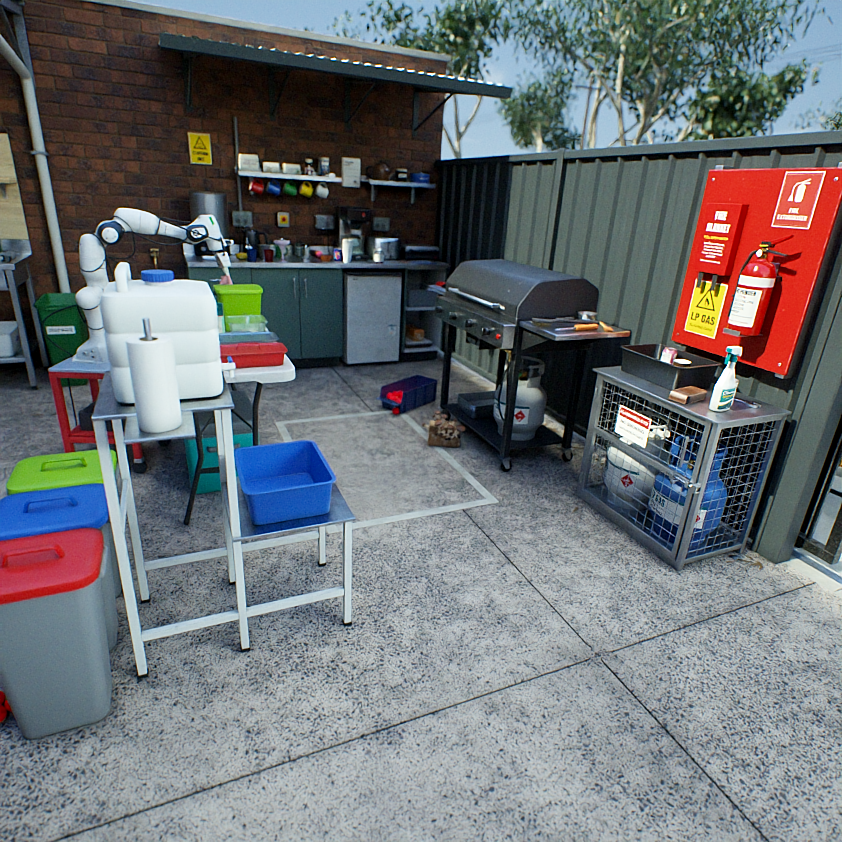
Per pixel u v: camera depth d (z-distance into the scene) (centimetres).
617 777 155.4
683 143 276.0
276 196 480.5
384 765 154.8
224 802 143.1
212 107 439.2
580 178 351.7
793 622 219.1
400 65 482.3
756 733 171.1
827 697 185.6
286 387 444.1
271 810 141.9
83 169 420.8
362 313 489.4
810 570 252.3
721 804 149.9
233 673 181.1
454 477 316.8
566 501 298.5
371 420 389.4
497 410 335.4
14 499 172.6
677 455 262.7
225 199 442.1
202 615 204.6
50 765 149.5
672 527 254.2
